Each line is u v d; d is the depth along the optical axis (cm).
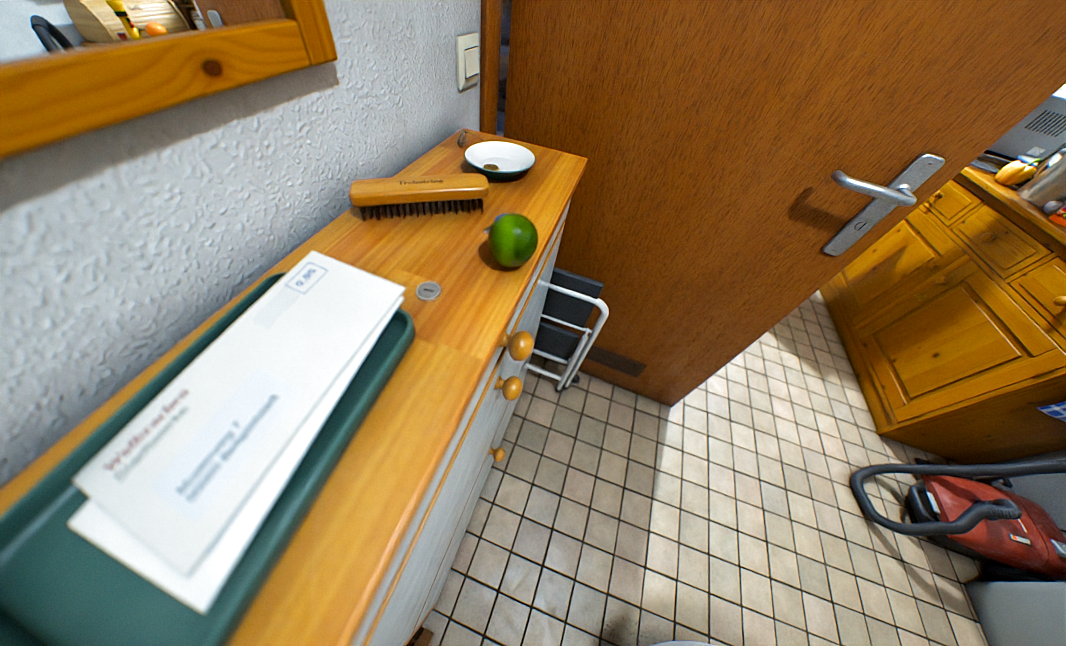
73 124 14.8
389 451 20.3
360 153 37.9
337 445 18.4
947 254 118.5
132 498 16.0
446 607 80.6
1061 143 114.3
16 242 15.2
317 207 34.6
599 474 107.2
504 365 45.5
